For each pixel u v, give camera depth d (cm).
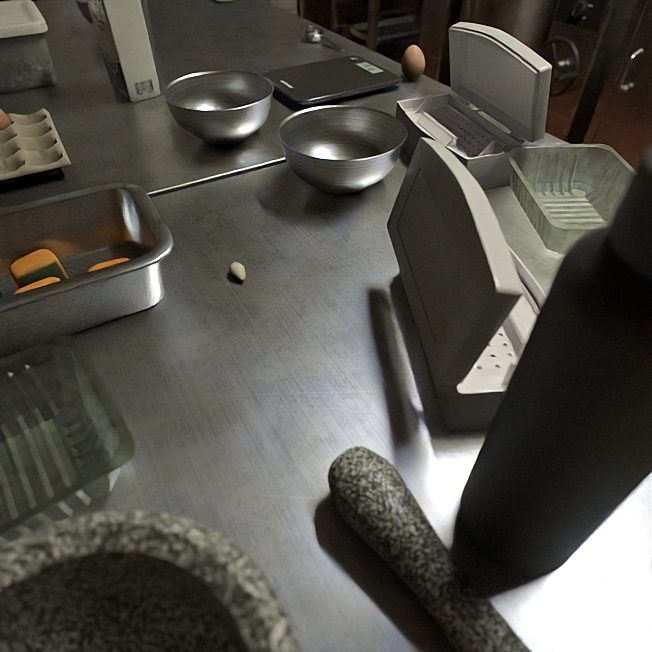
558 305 18.4
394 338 44.0
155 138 74.0
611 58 189.5
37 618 21.0
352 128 66.1
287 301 47.6
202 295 48.3
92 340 43.9
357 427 37.3
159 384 40.3
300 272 50.8
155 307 47.0
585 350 17.5
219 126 65.9
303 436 36.8
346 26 298.7
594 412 18.5
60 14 128.0
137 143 72.8
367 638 27.4
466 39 66.9
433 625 27.9
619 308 16.1
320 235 55.6
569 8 185.5
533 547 26.6
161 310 46.7
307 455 35.6
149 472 34.7
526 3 197.2
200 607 22.5
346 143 66.8
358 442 36.4
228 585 18.5
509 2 199.2
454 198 33.4
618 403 17.6
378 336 44.2
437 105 73.5
